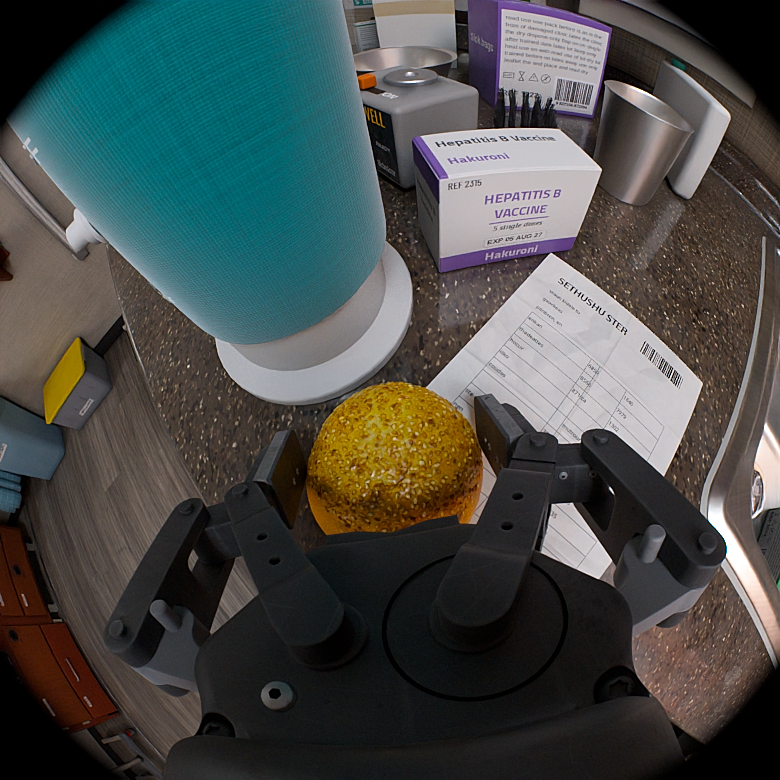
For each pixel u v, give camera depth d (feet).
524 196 0.448
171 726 2.367
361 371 0.525
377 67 0.880
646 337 0.518
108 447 3.931
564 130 0.764
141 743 2.090
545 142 0.421
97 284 3.667
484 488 0.475
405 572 0.200
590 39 0.473
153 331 0.651
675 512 0.173
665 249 0.581
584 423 0.486
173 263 0.248
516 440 0.328
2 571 2.138
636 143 0.461
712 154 0.432
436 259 0.587
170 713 2.472
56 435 3.965
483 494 0.472
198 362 0.604
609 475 0.240
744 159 0.508
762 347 0.454
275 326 0.377
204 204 0.202
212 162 0.175
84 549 3.422
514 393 0.516
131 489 3.673
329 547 0.232
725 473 0.398
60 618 2.968
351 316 0.463
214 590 0.262
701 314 0.519
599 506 0.282
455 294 0.585
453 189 0.421
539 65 0.628
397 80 0.507
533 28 0.491
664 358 0.501
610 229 0.609
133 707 2.431
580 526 0.436
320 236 0.301
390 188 0.702
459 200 0.443
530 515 0.199
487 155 0.412
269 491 0.331
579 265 0.583
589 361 0.517
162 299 0.681
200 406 0.571
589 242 0.600
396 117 0.491
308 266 0.320
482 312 0.568
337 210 0.295
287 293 0.335
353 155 0.267
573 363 0.520
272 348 0.445
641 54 0.547
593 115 0.785
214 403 0.570
